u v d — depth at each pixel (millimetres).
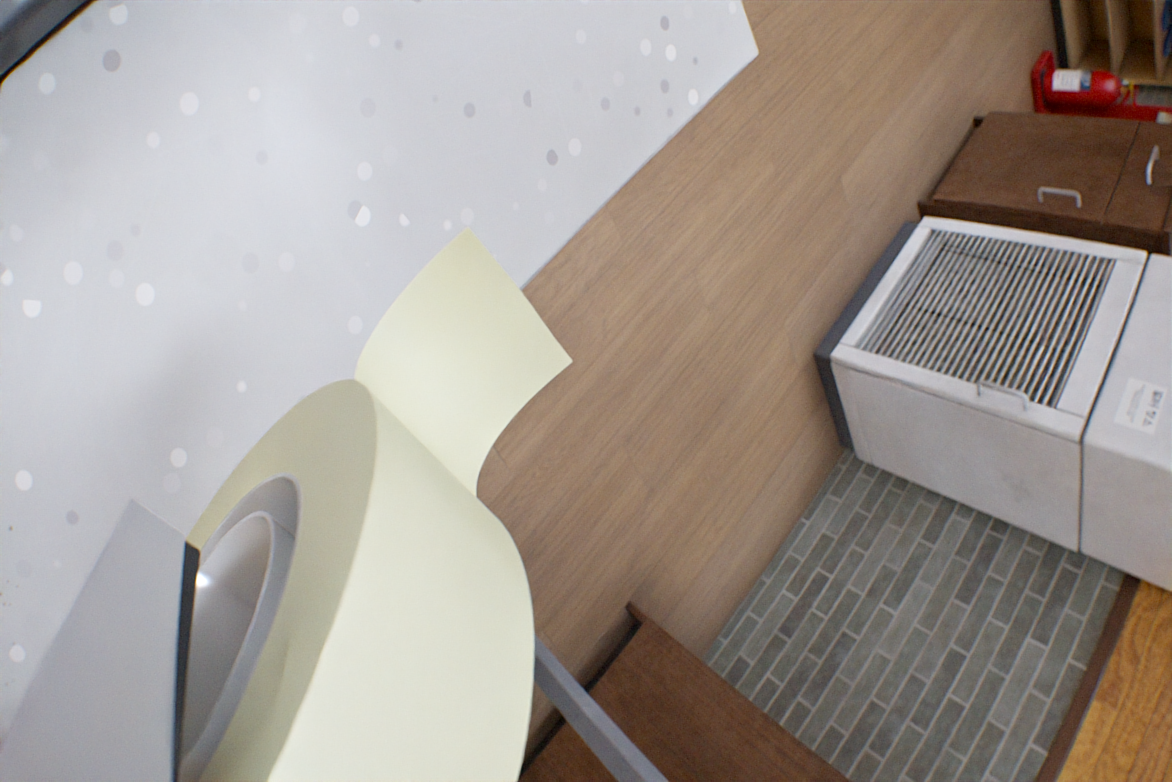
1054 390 1438
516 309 75
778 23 1557
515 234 276
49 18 148
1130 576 1339
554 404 1386
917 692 1472
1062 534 1439
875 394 1727
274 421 231
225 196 206
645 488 1582
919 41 1935
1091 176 1693
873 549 1792
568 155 283
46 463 184
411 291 71
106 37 172
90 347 188
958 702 1403
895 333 1805
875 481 1936
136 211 189
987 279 1761
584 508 1485
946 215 2002
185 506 216
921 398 1588
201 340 210
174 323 204
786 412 1845
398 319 71
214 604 67
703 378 1627
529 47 262
